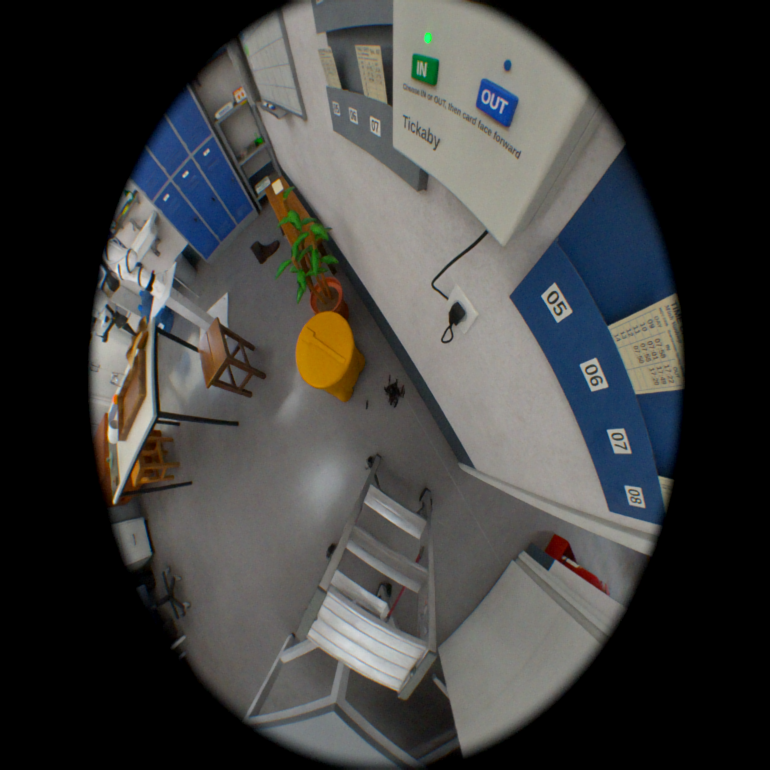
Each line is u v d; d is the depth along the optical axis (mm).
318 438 1193
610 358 125
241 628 841
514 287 252
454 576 981
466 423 729
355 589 748
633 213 61
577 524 272
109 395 912
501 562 977
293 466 1155
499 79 56
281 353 1322
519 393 354
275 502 1100
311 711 306
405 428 1198
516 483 531
